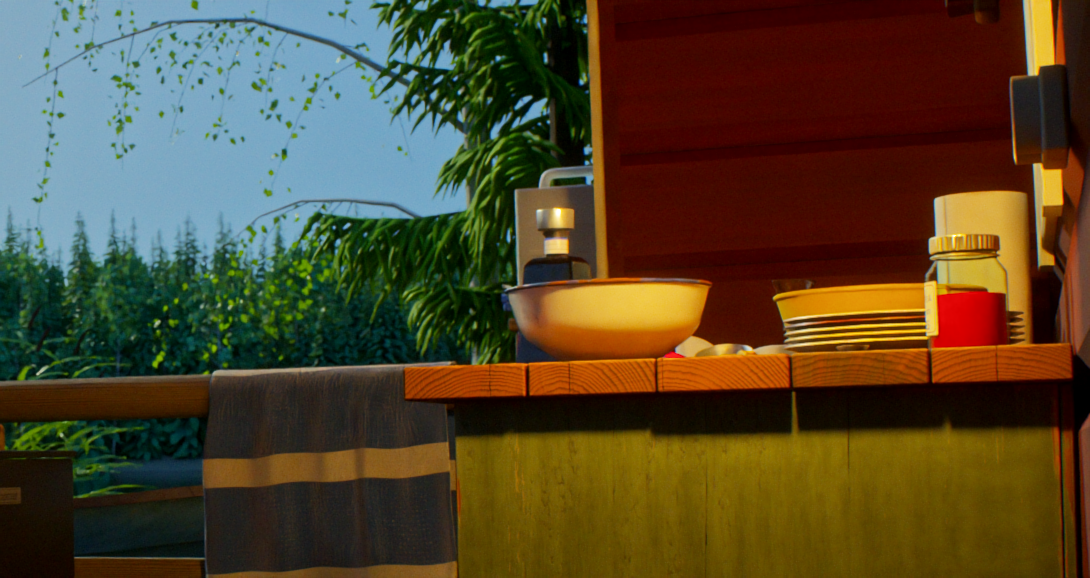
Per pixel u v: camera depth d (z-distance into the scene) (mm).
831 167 3295
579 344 1977
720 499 1849
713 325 3372
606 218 3460
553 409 1922
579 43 9299
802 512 1815
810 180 3309
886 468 1784
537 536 1924
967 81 3201
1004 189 3170
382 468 3538
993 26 3186
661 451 1875
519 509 1933
